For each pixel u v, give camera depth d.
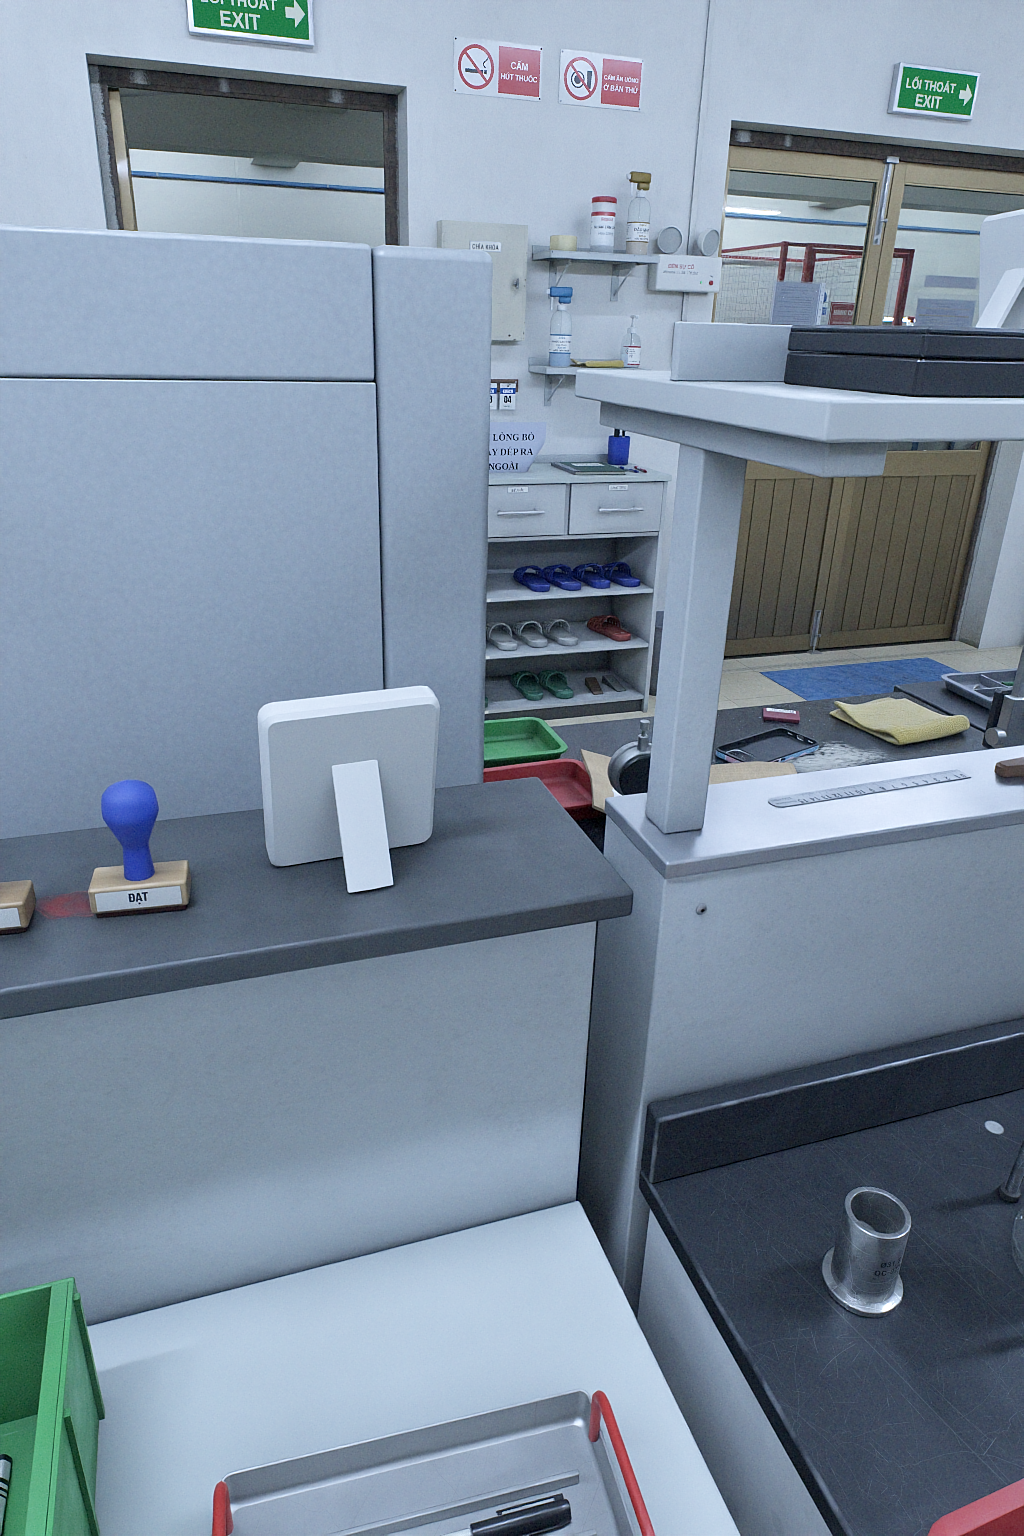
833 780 0.730
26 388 0.570
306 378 0.616
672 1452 0.545
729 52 3.324
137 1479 0.525
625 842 0.669
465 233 3.220
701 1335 0.644
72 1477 0.465
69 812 0.675
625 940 0.687
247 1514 0.507
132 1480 0.524
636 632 3.779
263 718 0.520
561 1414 0.552
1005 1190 0.687
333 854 0.584
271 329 0.598
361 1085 0.604
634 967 0.677
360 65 3.007
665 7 3.209
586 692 3.786
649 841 0.635
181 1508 0.513
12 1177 0.551
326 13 2.929
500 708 3.602
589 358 3.578
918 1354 0.580
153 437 0.601
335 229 7.405
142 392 0.590
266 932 0.515
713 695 0.612
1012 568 4.584
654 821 0.655
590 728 1.484
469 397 0.651
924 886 0.694
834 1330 0.593
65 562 0.613
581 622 3.929
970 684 1.709
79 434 0.588
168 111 5.054
